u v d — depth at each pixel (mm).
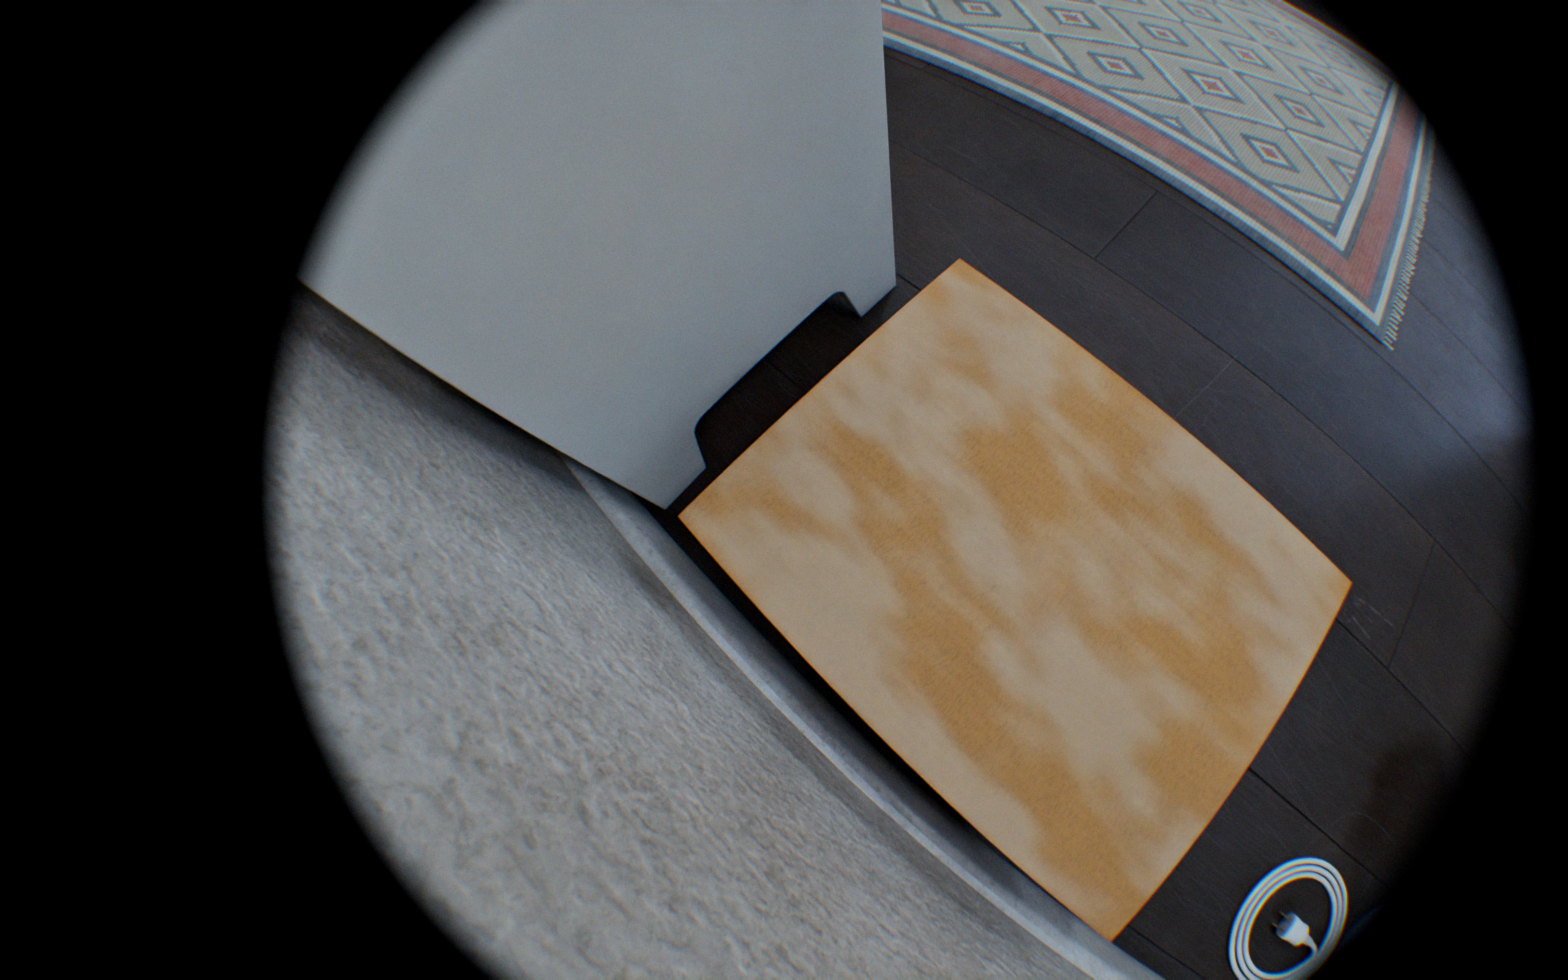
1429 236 582
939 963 180
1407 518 444
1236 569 281
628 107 203
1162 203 585
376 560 120
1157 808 242
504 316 224
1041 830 242
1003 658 272
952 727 261
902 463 310
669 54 198
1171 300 535
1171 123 635
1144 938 339
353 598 100
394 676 97
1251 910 334
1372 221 578
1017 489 302
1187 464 304
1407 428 478
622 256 261
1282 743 385
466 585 156
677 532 467
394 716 88
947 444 313
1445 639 399
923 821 320
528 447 348
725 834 164
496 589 173
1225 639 269
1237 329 522
